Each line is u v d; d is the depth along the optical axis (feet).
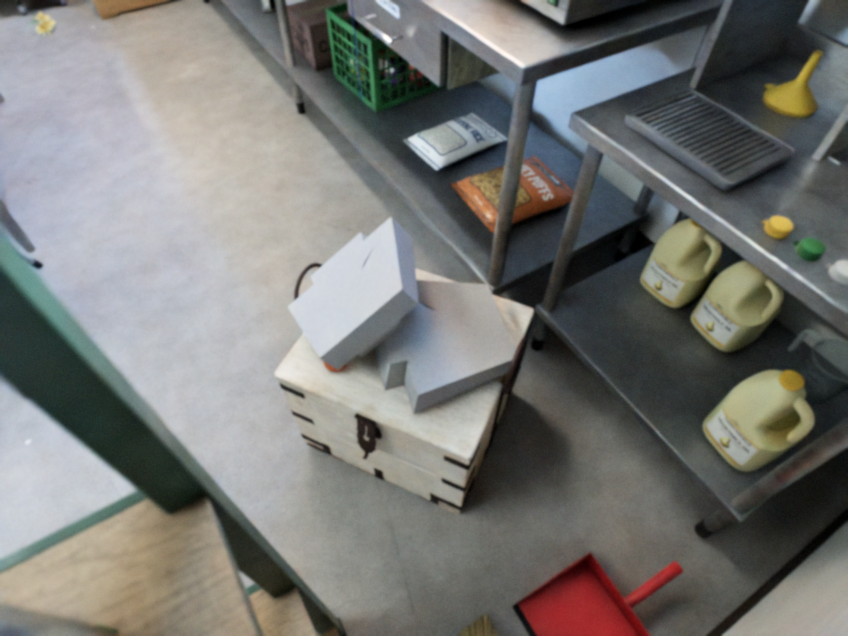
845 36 3.531
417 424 3.517
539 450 4.725
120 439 1.062
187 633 1.196
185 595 1.244
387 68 6.328
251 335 5.512
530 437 4.802
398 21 4.137
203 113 8.071
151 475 1.204
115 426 1.028
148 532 1.333
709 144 3.033
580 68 5.702
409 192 5.736
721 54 3.401
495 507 4.420
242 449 4.745
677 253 4.496
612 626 3.867
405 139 6.171
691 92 3.379
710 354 4.559
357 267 3.592
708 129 3.125
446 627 3.883
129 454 1.110
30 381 0.848
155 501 1.288
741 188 2.898
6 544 4.242
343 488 4.526
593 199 5.655
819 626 2.440
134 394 1.102
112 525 1.343
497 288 4.906
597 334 4.696
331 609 3.959
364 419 3.561
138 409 1.074
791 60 3.780
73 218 6.639
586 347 4.612
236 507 1.730
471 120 6.292
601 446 4.743
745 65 3.650
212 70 8.875
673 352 4.574
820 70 3.695
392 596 4.013
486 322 3.749
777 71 3.682
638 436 4.798
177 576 1.270
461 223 5.434
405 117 6.622
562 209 5.559
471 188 5.479
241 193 6.902
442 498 4.225
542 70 3.164
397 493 4.498
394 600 3.996
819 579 3.137
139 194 6.911
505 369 3.643
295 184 7.004
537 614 3.923
